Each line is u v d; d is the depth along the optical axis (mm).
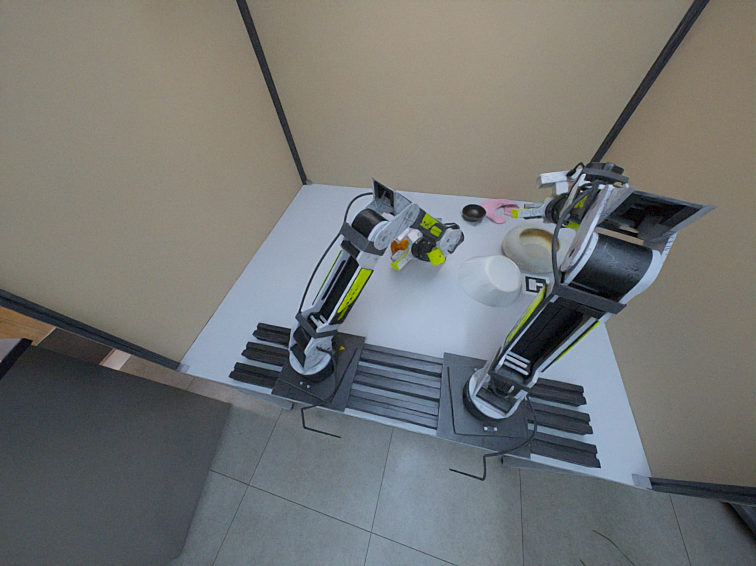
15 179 377
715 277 436
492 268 710
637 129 671
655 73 629
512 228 916
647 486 470
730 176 437
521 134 815
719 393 405
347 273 487
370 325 719
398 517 1037
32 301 412
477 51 678
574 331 321
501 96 746
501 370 426
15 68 363
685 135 532
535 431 470
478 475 1102
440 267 829
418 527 1016
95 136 456
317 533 1023
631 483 487
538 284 768
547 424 523
